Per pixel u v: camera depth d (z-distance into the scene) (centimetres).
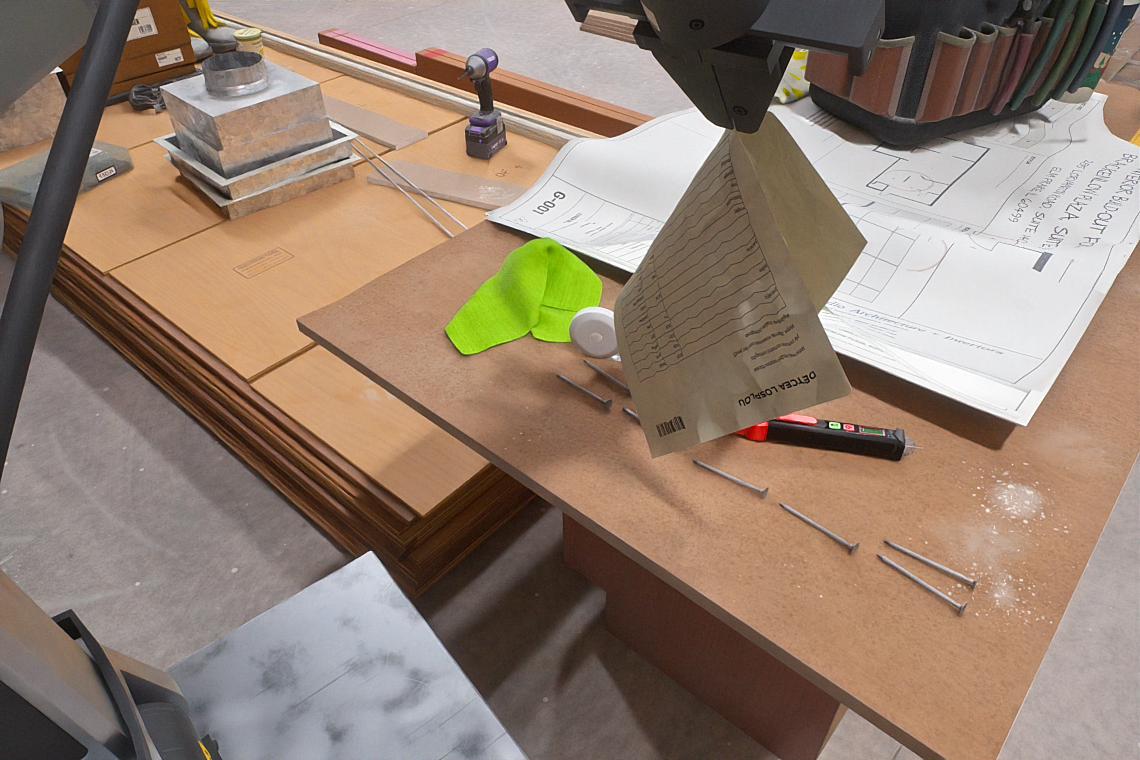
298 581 151.8
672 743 127.3
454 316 79.4
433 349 76.4
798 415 65.1
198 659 51.4
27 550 158.2
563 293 82.0
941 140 110.1
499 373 73.5
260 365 154.5
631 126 247.4
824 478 63.1
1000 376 62.4
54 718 24.7
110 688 29.1
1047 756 124.9
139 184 214.0
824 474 63.4
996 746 46.8
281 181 201.8
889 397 70.3
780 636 52.5
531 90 269.2
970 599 54.5
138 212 202.1
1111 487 62.0
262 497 168.0
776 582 55.7
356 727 47.8
